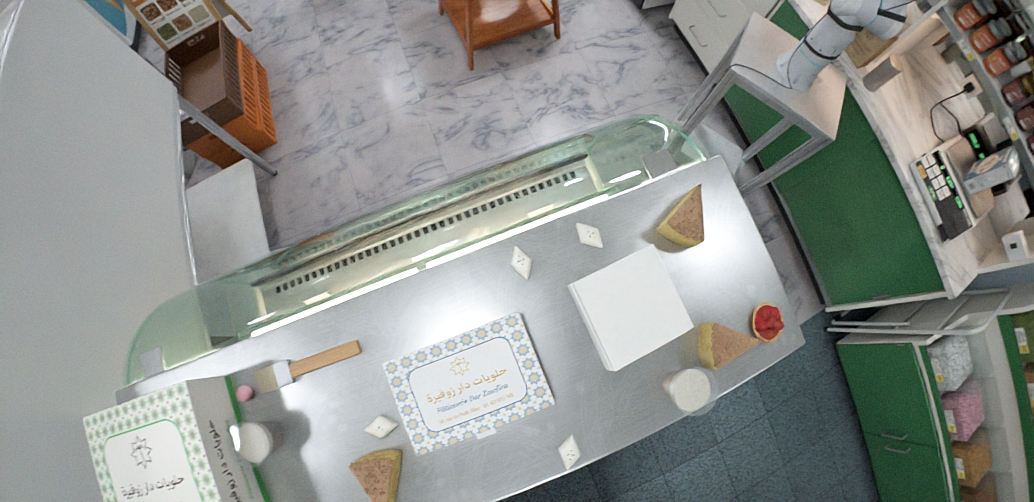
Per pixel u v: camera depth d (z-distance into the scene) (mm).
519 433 568
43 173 569
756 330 598
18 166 500
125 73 922
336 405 569
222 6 1945
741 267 634
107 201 764
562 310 613
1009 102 779
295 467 542
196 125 1626
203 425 464
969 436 1064
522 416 518
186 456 438
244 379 572
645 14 2347
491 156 2076
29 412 397
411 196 826
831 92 1168
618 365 551
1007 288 1033
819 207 1694
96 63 790
